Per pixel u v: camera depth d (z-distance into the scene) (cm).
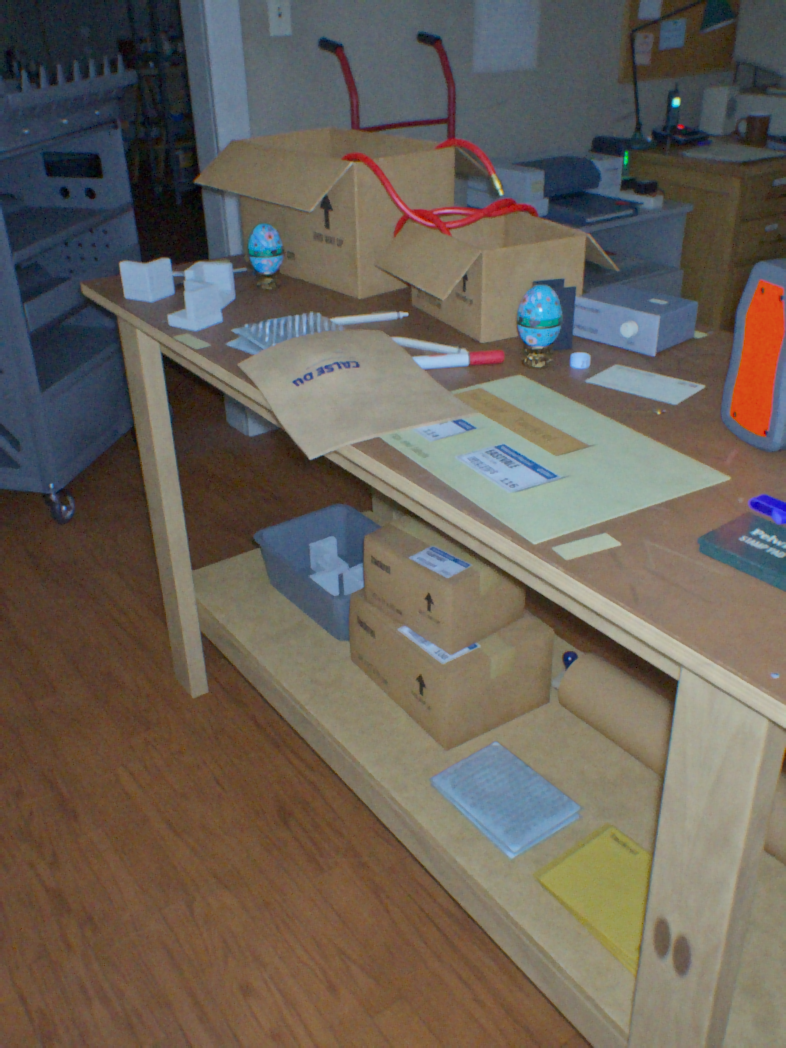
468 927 158.2
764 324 103.6
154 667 219.3
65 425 270.7
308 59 292.1
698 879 91.7
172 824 178.6
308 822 178.3
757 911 131.0
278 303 160.9
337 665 178.8
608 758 156.4
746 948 126.2
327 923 159.4
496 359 132.9
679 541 91.8
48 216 289.9
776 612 81.4
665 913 97.3
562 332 136.9
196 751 195.2
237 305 160.4
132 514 282.1
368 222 157.4
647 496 99.2
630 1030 108.7
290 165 159.6
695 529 93.7
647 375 129.0
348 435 113.3
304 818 179.2
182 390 366.0
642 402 121.2
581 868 134.5
